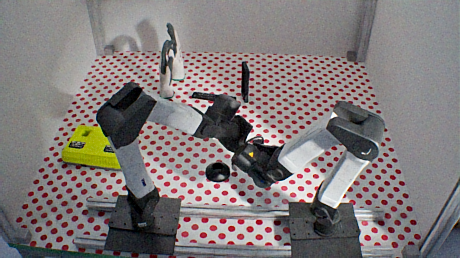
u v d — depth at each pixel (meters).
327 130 0.875
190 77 1.750
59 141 1.449
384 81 1.566
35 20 1.268
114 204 1.204
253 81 1.730
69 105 1.599
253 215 1.190
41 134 1.360
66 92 1.564
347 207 1.194
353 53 1.847
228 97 1.118
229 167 1.365
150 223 1.121
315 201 1.030
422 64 1.199
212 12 1.771
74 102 1.622
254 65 1.822
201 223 1.196
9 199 1.144
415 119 1.252
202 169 1.357
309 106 1.608
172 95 1.640
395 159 1.391
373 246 1.095
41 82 1.345
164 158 1.393
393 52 1.462
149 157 1.396
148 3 1.749
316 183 1.313
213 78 1.745
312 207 1.049
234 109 1.115
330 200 1.008
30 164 1.282
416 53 1.245
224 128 1.134
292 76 1.761
